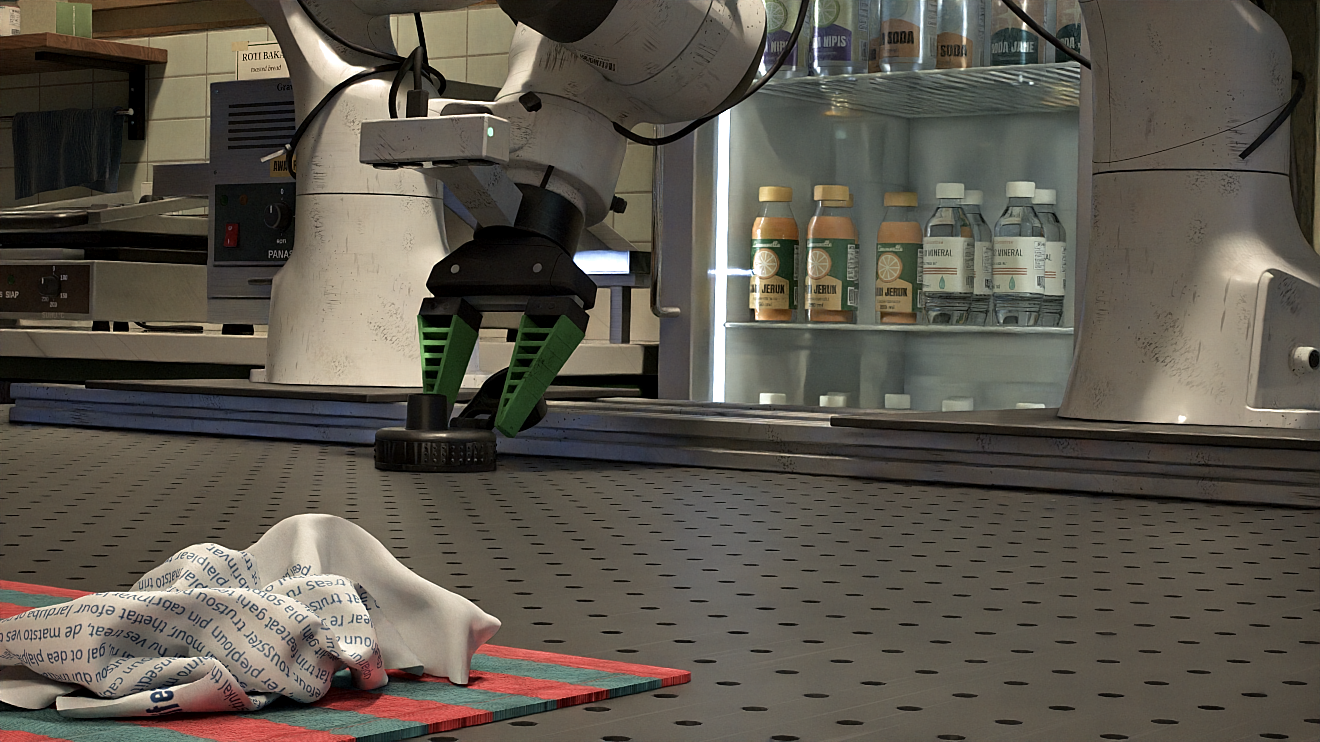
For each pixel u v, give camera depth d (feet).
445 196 9.893
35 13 13.917
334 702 1.604
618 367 9.192
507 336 10.804
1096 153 4.228
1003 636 2.076
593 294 4.391
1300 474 3.718
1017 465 4.037
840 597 2.353
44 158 13.497
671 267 8.763
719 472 4.331
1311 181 9.168
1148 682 1.824
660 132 8.609
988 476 4.053
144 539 2.820
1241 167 4.074
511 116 4.439
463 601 1.698
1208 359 4.040
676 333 8.752
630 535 3.000
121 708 1.503
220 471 4.088
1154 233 4.095
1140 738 1.565
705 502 3.587
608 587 2.402
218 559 1.633
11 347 10.780
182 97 13.143
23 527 2.947
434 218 5.491
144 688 1.521
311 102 5.426
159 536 2.862
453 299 4.458
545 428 4.693
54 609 1.546
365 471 4.163
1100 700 1.724
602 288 10.335
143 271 11.273
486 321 10.543
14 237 11.653
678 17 4.261
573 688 1.686
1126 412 4.079
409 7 5.441
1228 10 4.057
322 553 1.688
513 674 1.748
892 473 4.176
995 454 4.064
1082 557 2.823
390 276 5.392
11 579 2.370
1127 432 3.805
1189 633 2.122
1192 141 4.069
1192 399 4.036
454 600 1.690
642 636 2.029
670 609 2.226
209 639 1.560
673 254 8.757
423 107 4.245
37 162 13.532
